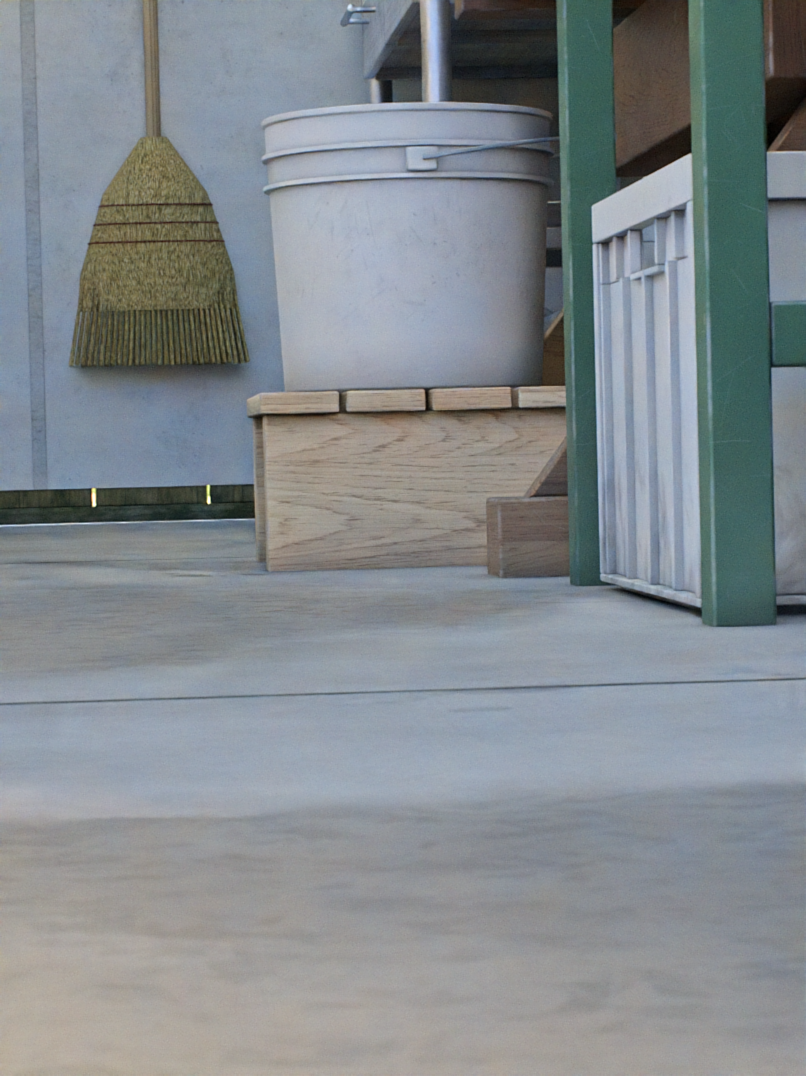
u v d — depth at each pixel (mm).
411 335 2936
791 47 2611
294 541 2921
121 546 3815
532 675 1533
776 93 2729
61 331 5073
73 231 5071
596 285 2387
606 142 2458
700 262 1897
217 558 3307
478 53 4836
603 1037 598
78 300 5009
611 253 2370
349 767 1114
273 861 865
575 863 846
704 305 1888
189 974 682
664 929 728
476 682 1497
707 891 787
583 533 2465
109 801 1024
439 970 679
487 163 2945
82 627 2056
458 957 695
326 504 2922
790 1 2610
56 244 5069
